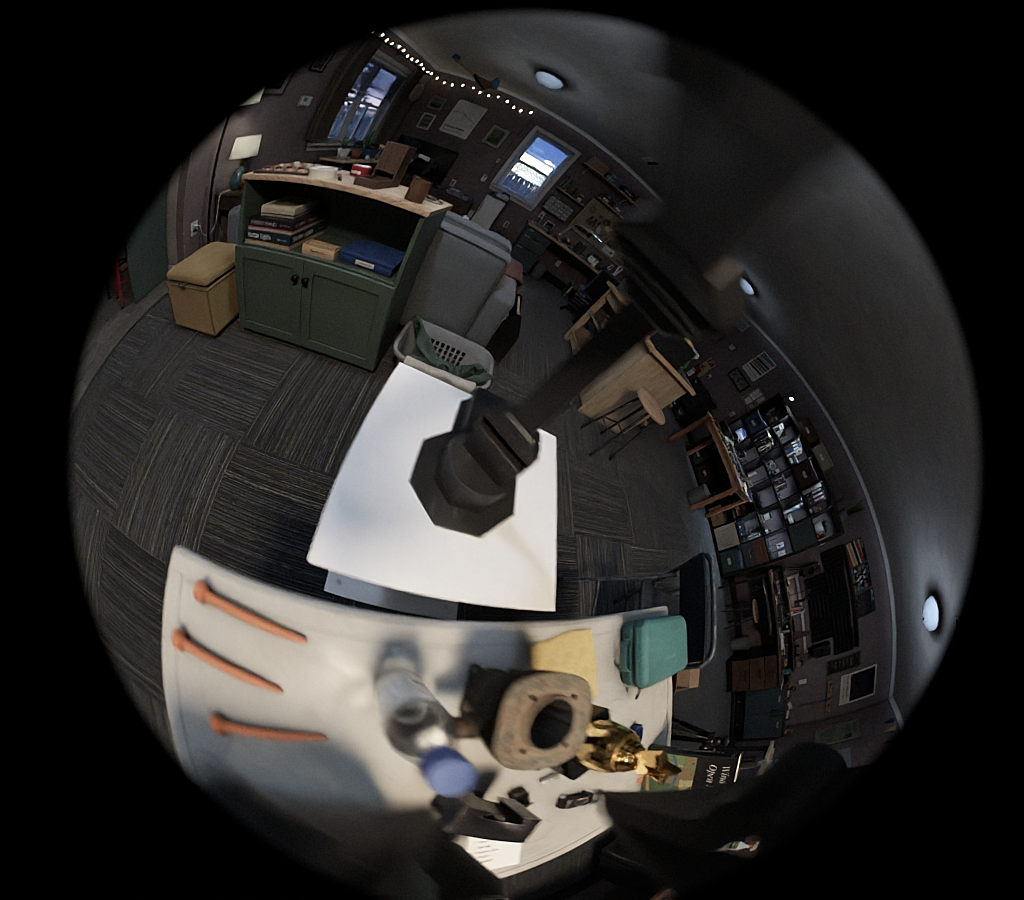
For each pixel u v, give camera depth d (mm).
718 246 62
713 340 4106
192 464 490
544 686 207
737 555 2678
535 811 182
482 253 984
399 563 341
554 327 2859
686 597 808
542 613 1185
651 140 978
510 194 2484
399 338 1093
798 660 1532
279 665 157
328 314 836
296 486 792
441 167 1919
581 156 1915
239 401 709
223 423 634
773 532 2328
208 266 359
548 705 231
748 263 1807
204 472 527
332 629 222
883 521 1032
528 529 504
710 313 110
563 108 1085
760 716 1362
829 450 2027
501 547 452
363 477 362
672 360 1641
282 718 120
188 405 507
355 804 90
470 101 1078
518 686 195
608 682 395
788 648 1743
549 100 986
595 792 239
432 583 356
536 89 799
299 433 871
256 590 182
